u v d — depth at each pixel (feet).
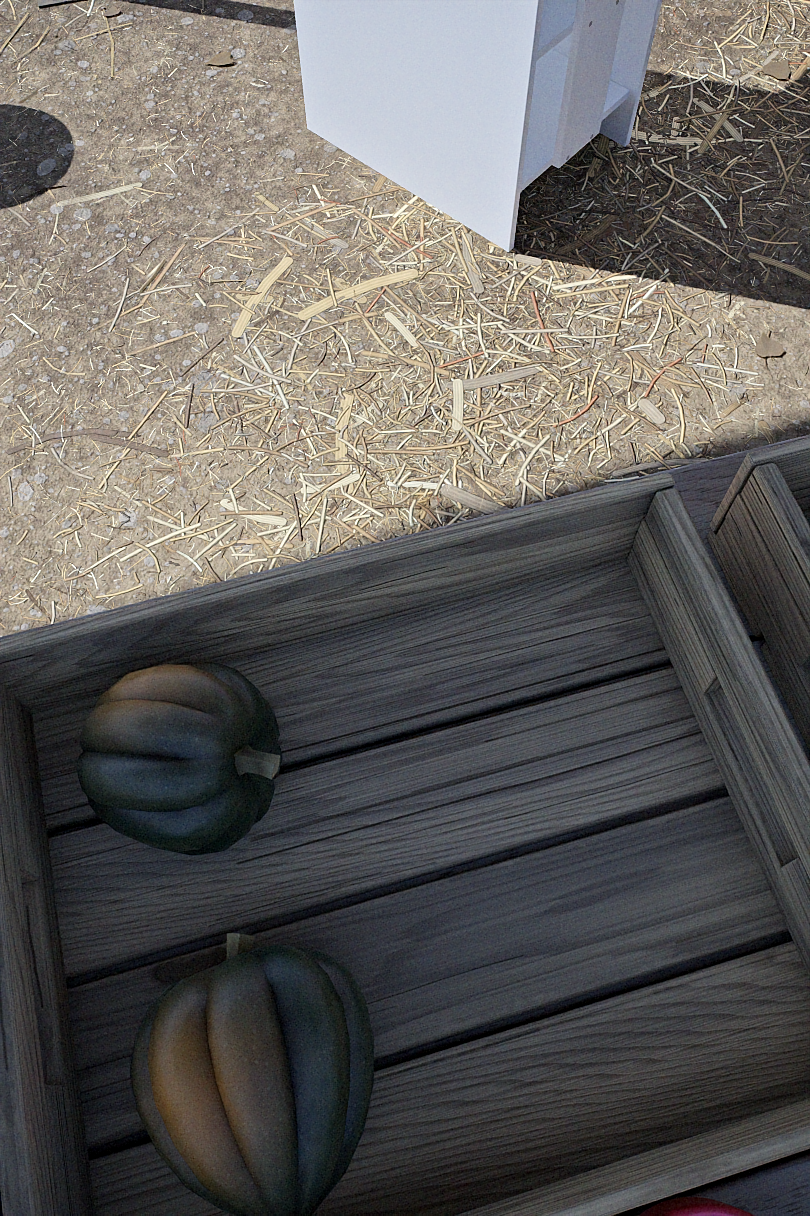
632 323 5.544
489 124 5.174
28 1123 1.494
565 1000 1.862
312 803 1.990
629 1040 1.795
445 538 1.925
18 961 1.623
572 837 1.996
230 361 5.448
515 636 2.148
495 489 5.071
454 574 2.059
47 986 1.763
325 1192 1.514
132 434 5.239
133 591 4.831
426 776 2.013
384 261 5.761
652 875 1.923
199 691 1.741
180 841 1.721
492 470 5.122
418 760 2.028
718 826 1.964
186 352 5.478
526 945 1.868
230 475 5.121
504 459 5.151
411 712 2.073
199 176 6.079
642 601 2.182
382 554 1.911
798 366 5.402
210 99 6.385
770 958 1.855
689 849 1.945
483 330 5.530
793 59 6.512
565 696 2.090
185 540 4.954
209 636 1.998
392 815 1.979
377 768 2.021
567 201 5.962
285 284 5.690
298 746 2.043
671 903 1.900
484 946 1.868
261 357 5.458
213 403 5.323
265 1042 1.453
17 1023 1.555
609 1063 1.779
